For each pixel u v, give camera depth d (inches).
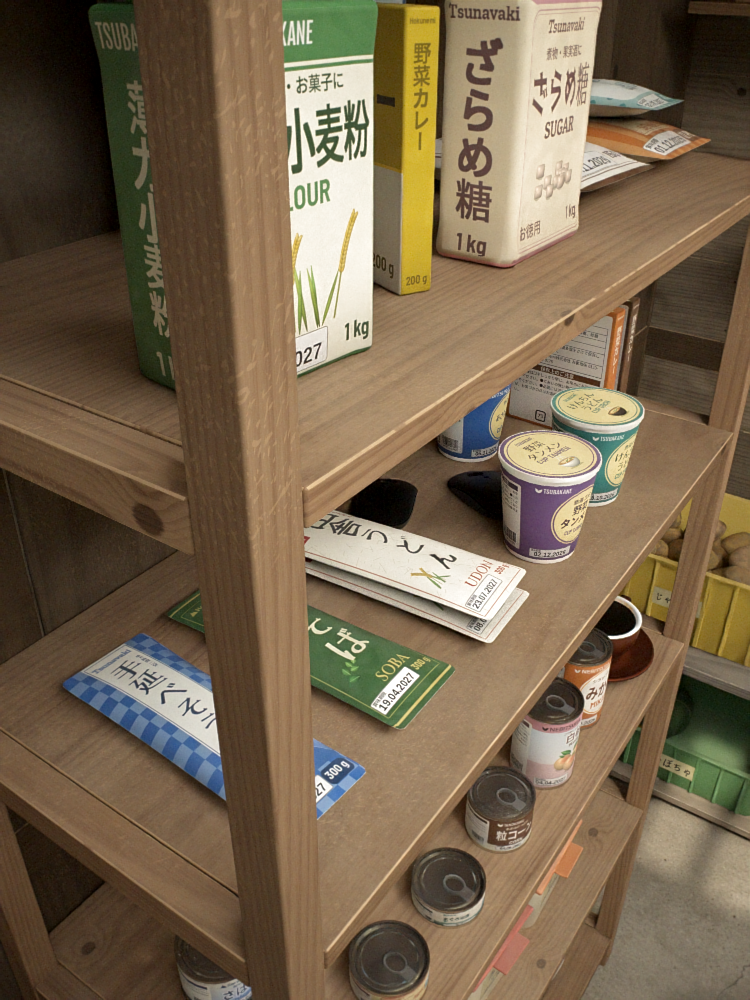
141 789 24.91
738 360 42.30
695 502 46.75
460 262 24.93
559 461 32.82
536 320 20.97
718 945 68.79
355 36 15.74
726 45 65.19
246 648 14.83
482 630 30.06
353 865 22.84
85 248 26.15
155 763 25.73
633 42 57.68
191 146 10.89
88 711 27.49
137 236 15.93
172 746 25.31
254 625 14.41
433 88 20.22
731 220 31.47
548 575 33.67
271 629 14.68
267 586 14.21
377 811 24.32
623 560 34.51
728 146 68.14
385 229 22.06
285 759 16.37
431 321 20.87
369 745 26.39
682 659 51.87
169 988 33.42
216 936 21.15
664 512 37.51
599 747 44.03
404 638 30.55
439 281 23.45
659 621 52.50
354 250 17.69
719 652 70.11
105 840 23.47
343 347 18.54
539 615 31.63
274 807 16.61
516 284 23.27
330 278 17.39
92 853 23.28
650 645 49.32
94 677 27.92
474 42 22.01
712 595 68.58
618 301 23.96
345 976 33.92
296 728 16.36
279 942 18.95
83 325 20.64
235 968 21.07
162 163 11.29
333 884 22.36
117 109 15.00
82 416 16.63
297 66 15.00
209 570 14.49
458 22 22.03
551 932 50.63
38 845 33.71
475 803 38.48
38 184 25.62
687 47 66.39
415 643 30.33
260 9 10.44
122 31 14.08
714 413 44.11
